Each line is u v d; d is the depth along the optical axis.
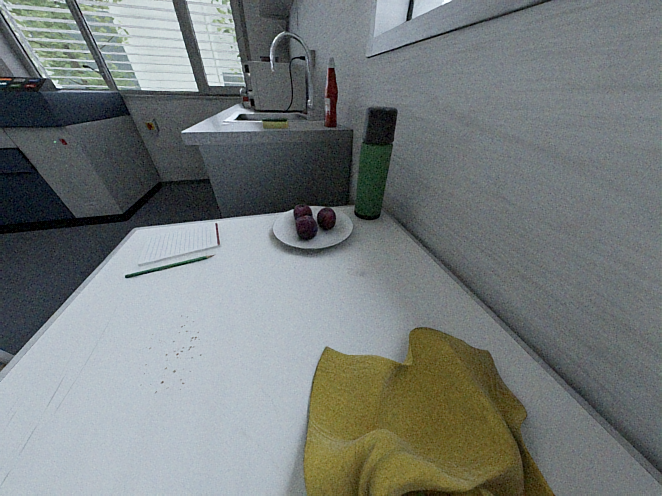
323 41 1.025
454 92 0.367
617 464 0.195
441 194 0.429
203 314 0.317
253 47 2.127
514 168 0.292
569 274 0.251
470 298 0.355
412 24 0.432
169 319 0.309
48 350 0.268
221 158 0.750
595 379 0.241
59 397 0.227
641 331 0.204
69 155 1.525
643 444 0.212
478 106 0.329
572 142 0.232
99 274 0.379
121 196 1.859
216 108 2.332
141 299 0.337
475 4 0.305
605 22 0.198
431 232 0.474
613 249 0.214
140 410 0.220
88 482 0.179
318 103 1.289
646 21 0.177
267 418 0.218
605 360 0.231
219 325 0.303
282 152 0.795
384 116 0.420
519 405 0.215
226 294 0.349
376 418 0.200
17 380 0.239
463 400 0.209
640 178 0.192
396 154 0.564
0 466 0.184
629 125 0.193
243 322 0.308
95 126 1.684
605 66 0.202
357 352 0.276
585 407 0.231
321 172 0.883
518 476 0.164
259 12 1.812
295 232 0.498
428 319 0.319
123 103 2.061
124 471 0.184
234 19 2.076
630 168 0.196
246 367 0.258
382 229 0.531
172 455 0.194
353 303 0.341
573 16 0.217
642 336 0.203
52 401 0.224
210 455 0.194
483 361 0.249
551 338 0.278
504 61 0.285
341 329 0.302
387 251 0.456
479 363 0.245
